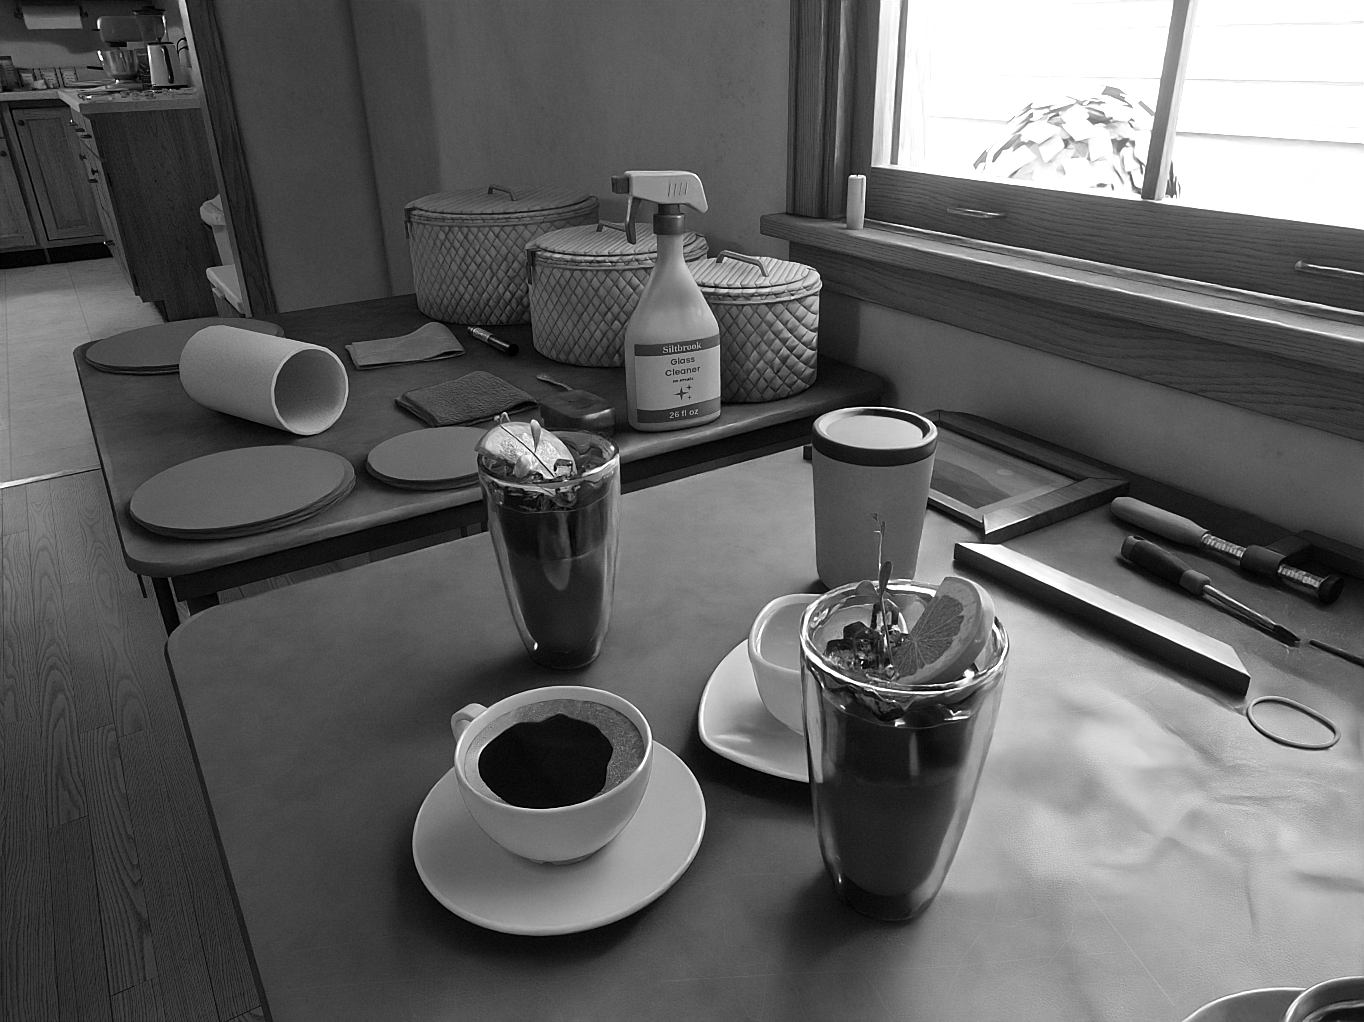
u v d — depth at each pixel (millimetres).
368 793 574
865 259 1233
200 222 4384
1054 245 1048
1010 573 766
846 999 444
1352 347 752
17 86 5681
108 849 1520
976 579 782
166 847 1521
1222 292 892
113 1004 1273
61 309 4729
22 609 2183
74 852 1516
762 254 1434
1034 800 556
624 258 1245
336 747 612
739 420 1118
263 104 2754
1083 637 704
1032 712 628
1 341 4226
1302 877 502
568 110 1828
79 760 1713
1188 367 906
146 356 1357
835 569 746
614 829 492
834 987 450
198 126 4252
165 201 4285
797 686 561
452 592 782
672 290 1033
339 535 907
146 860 1498
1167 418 952
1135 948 466
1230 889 496
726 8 1366
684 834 519
